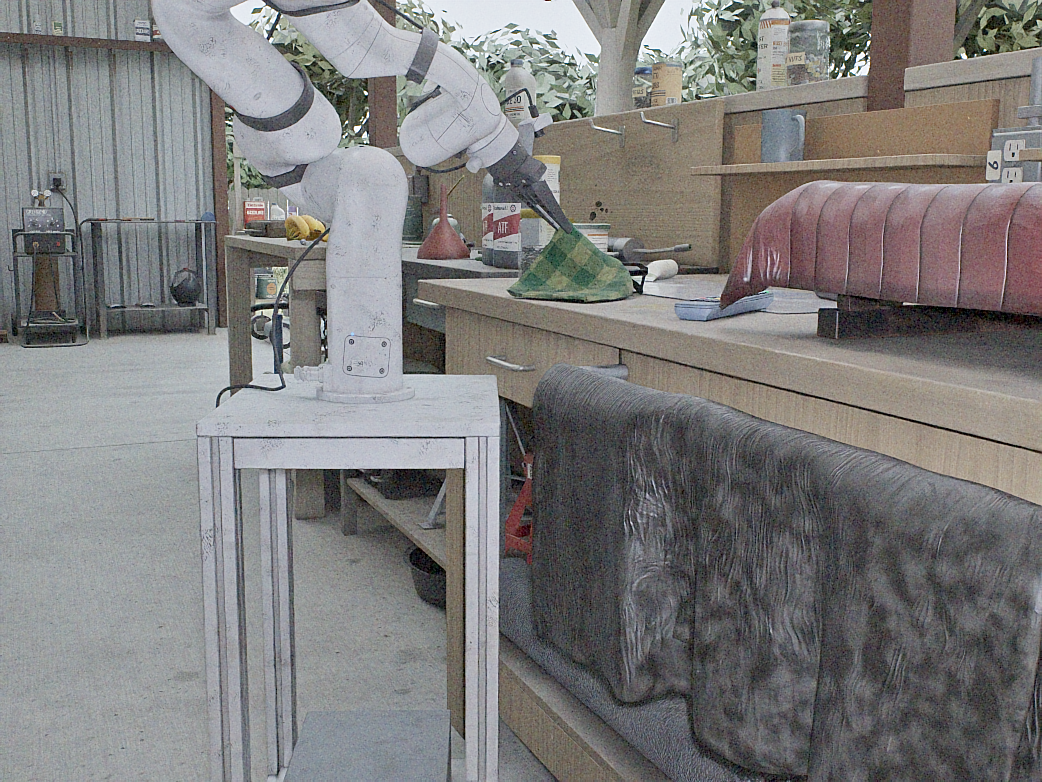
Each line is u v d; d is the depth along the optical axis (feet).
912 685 2.536
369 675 7.626
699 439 3.384
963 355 3.336
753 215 7.217
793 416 3.582
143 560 10.049
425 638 8.290
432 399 4.559
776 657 3.112
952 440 2.962
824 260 3.583
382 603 9.013
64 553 10.230
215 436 4.041
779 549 3.066
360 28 4.288
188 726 6.857
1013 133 5.173
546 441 4.344
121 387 19.544
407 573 9.757
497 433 4.077
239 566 4.168
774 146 6.524
